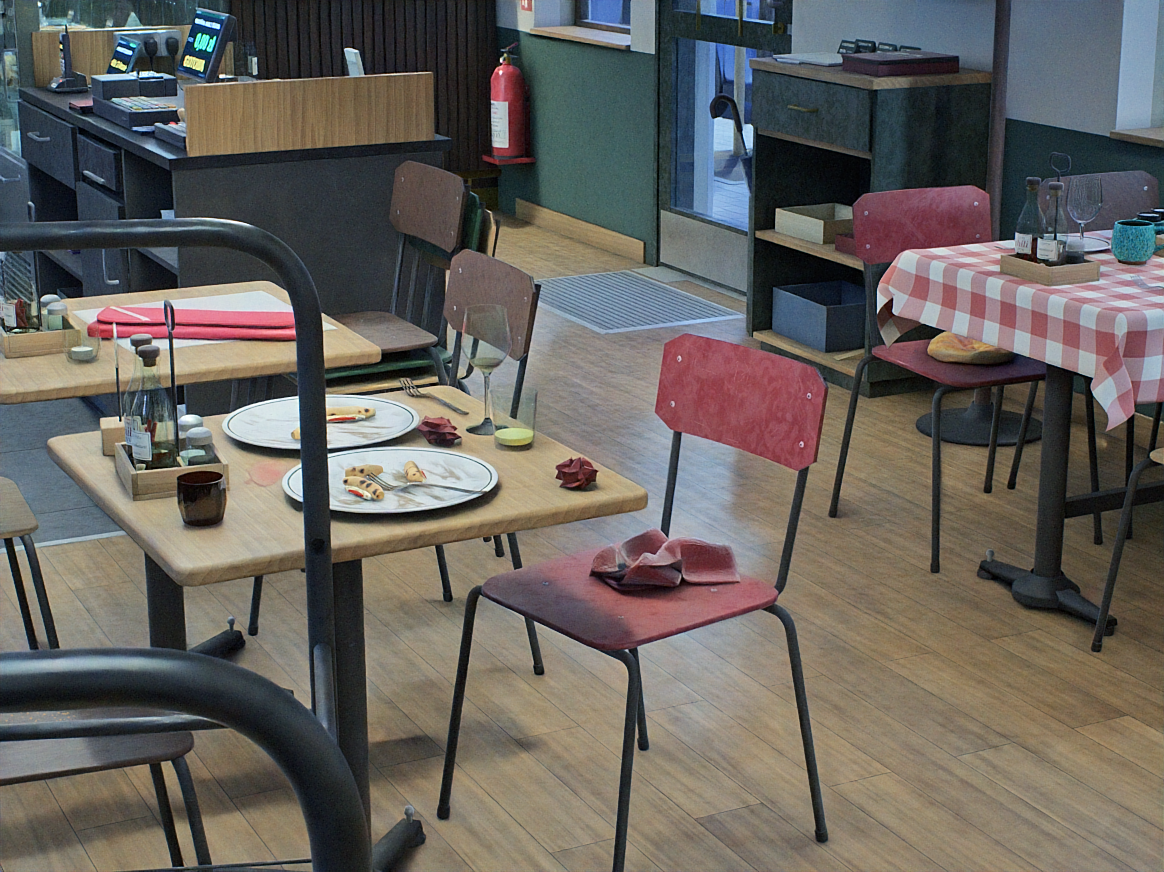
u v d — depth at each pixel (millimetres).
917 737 3913
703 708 4047
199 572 2625
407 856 3455
